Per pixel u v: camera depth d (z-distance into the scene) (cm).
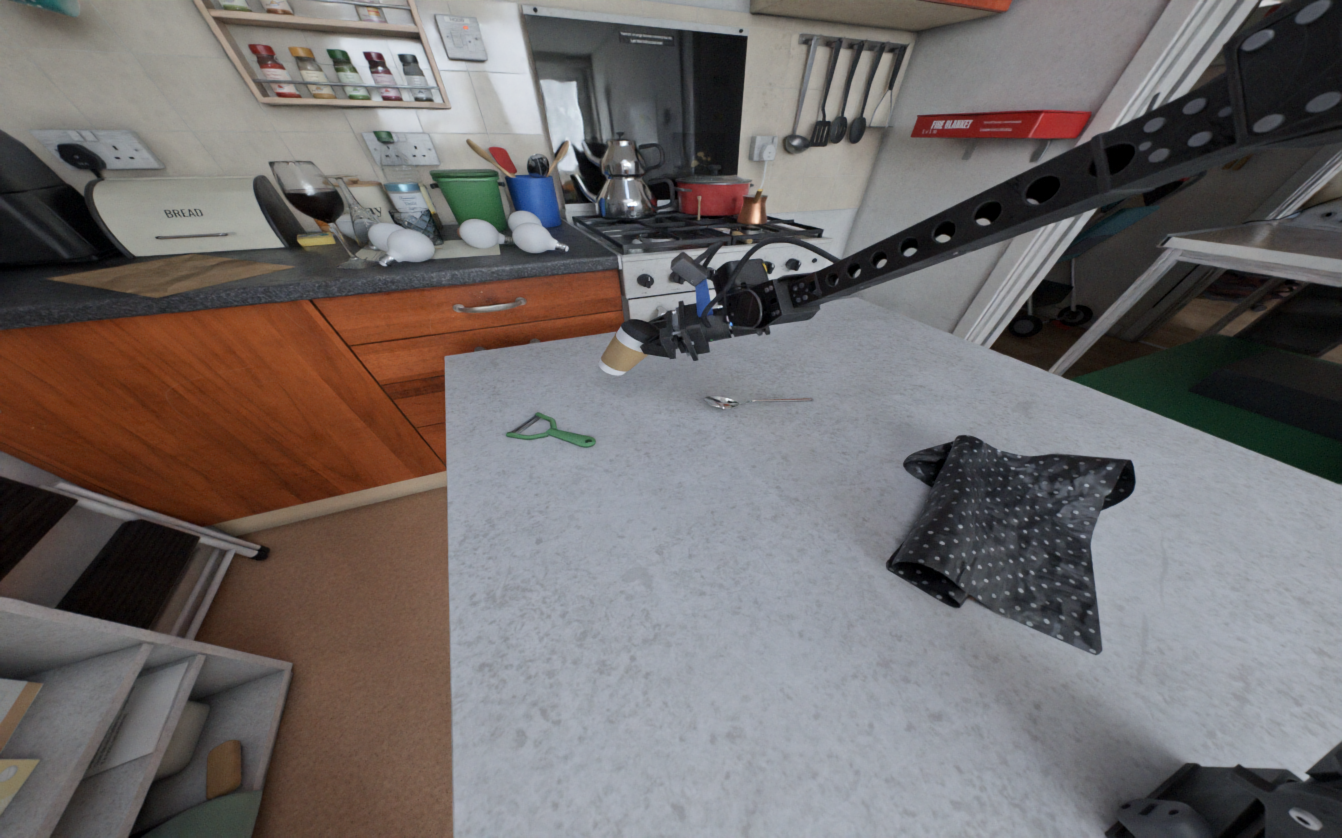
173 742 68.9
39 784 47.8
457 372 73.4
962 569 37.3
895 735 29.1
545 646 34.1
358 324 83.1
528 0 94.2
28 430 75.2
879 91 139.9
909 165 148.0
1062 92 106.4
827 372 74.3
